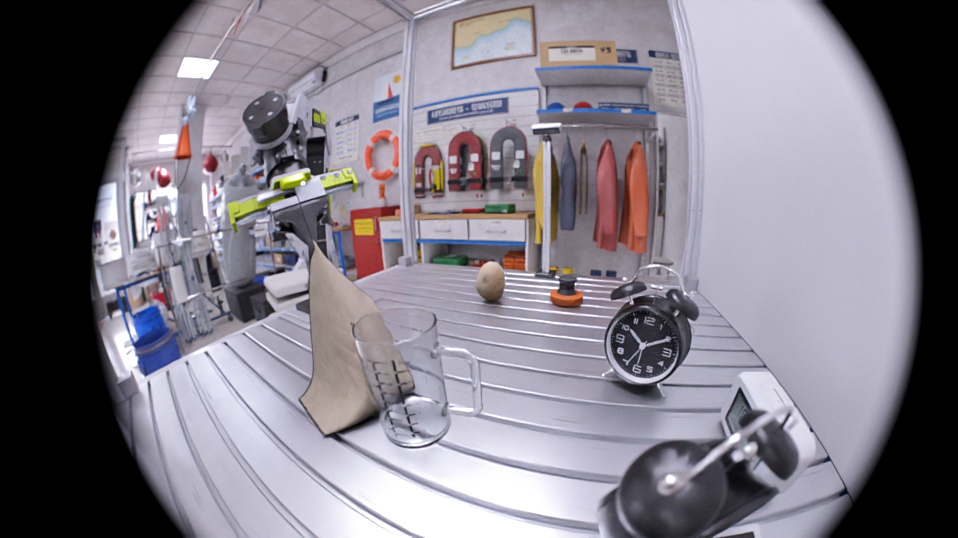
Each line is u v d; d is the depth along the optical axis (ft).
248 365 1.065
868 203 0.339
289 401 0.893
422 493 0.598
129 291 4.990
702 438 0.703
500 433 0.856
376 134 8.501
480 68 7.200
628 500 0.265
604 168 5.332
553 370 1.227
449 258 7.851
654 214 6.975
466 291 2.341
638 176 5.134
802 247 0.782
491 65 7.079
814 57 0.383
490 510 0.588
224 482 0.384
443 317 1.820
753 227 1.257
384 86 8.280
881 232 0.288
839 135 0.419
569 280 1.964
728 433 0.652
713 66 1.403
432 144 8.139
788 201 0.874
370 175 9.046
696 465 0.250
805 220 0.748
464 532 0.487
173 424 0.449
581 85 6.548
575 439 0.812
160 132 5.827
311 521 0.413
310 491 0.508
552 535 0.476
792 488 0.347
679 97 5.748
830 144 0.488
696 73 1.750
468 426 0.887
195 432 0.492
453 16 6.797
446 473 0.679
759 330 1.125
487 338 1.542
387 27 7.205
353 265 9.911
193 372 0.819
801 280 0.786
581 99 6.681
